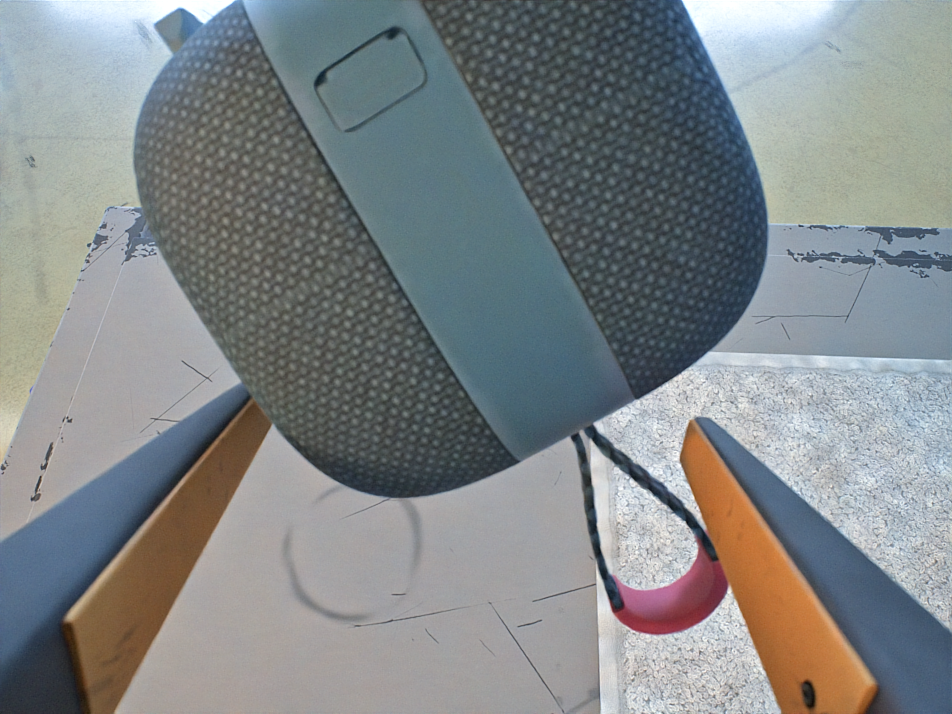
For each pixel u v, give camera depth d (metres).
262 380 0.117
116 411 0.336
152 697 0.274
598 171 0.103
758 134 1.824
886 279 0.367
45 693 0.073
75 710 0.080
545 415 0.116
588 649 0.280
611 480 0.311
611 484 0.310
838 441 0.318
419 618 0.287
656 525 0.300
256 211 0.106
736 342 0.349
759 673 0.271
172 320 0.361
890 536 0.296
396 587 0.293
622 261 0.106
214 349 0.352
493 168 0.103
